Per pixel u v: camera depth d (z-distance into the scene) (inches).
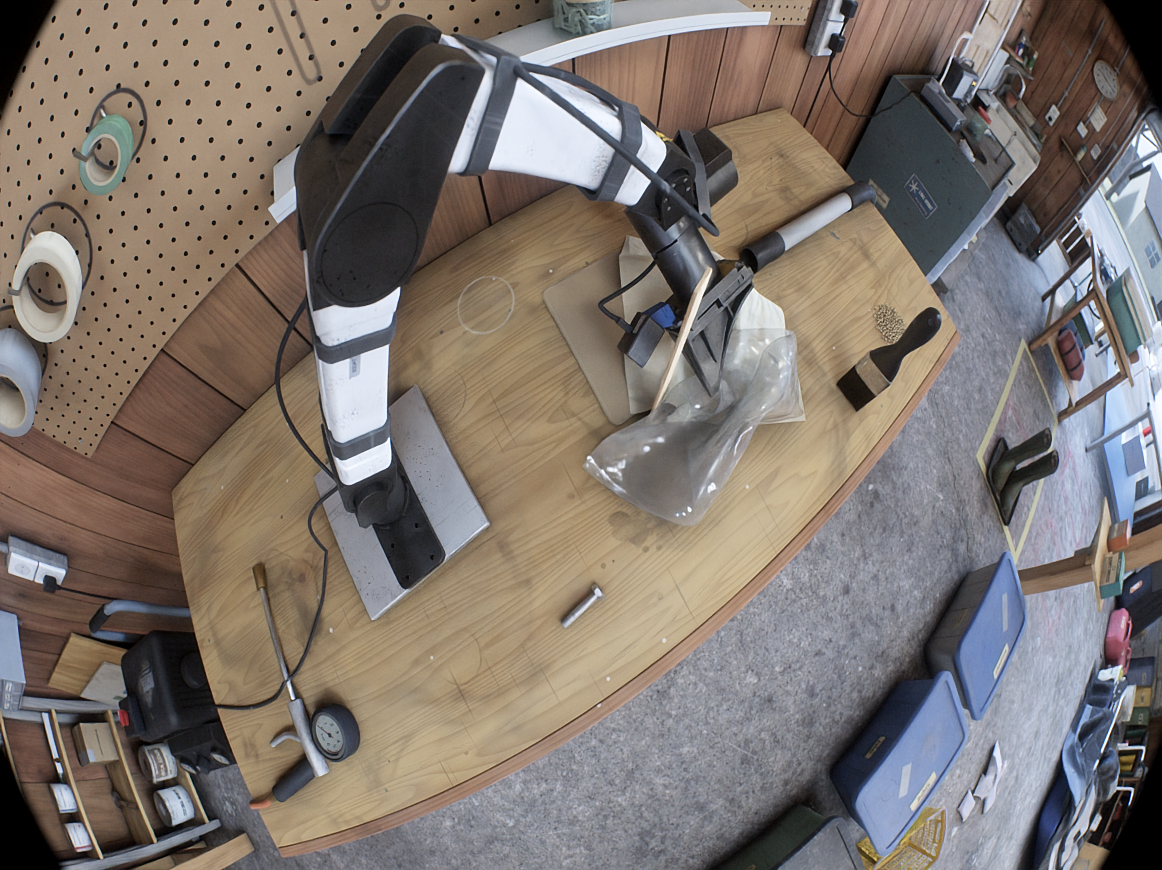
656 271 22.13
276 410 21.46
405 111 5.24
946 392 59.94
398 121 5.30
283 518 19.59
